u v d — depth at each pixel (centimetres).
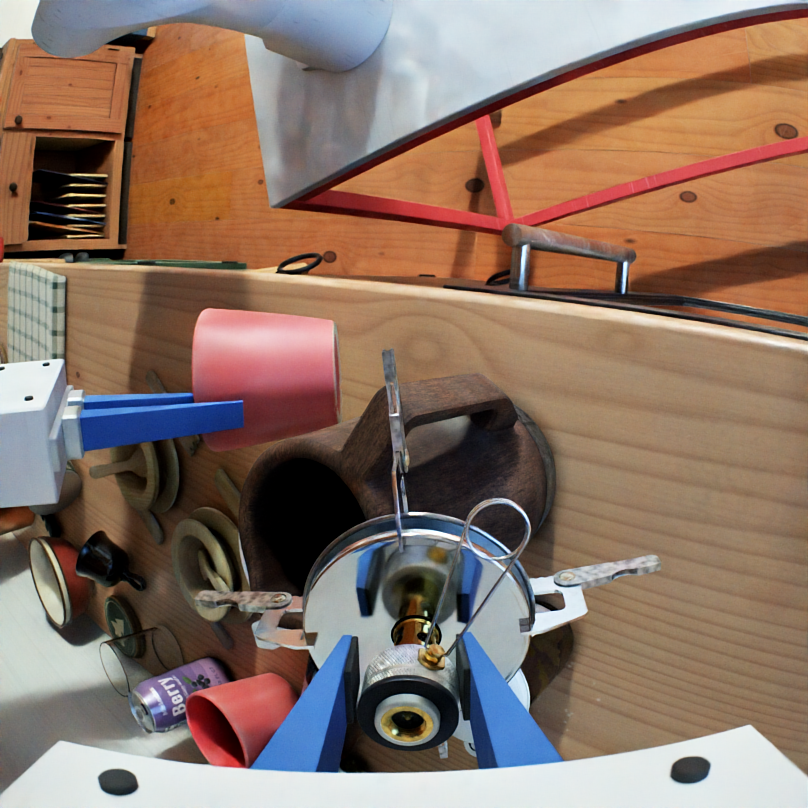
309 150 78.3
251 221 199.1
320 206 88.5
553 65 56.3
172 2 51.9
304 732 13.5
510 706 14.6
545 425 42.6
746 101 103.6
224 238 209.1
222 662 73.8
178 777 7.9
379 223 166.6
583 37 53.7
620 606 40.6
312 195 83.4
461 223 114.3
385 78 69.2
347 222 173.6
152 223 238.9
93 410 39.4
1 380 38.2
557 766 8.2
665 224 120.2
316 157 77.7
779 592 33.4
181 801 7.2
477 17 60.4
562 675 44.1
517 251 59.0
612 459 39.9
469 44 61.6
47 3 45.3
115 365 79.9
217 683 70.7
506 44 59.0
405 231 161.7
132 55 223.1
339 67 72.0
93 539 82.1
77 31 48.7
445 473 33.8
